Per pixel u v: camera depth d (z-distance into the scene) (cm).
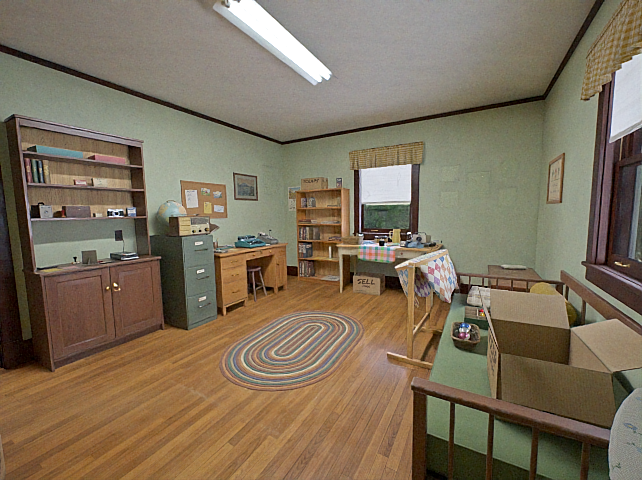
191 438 150.9
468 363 136.7
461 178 379.4
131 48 225.1
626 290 130.6
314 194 495.6
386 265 444.1
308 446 144.5
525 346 123.5
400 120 412.6
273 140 500.0
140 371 216.5
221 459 137.7
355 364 221.5
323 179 461.8
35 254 236.7
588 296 162.8
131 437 152.2
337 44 224.2
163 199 331.0
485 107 356.7
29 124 211.8
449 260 227.6
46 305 212.8
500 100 344.6
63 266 237.4
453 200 386.8
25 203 211.5
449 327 180.4
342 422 160.6
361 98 331.6
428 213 404.9
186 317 289.4
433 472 98.4
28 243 216.5
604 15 171.9
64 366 225.5
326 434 152.1
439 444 95.2
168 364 226.0
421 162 394.1
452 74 276.7
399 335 272.0
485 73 275.8
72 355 227.7
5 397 187.8
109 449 144.6
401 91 314.1
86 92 263.3
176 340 269.0
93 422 163.8
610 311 135.7
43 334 218.8
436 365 138.1
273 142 502.3
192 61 245.6
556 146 270.1
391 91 313.7
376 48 230.6
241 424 160.3
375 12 188.9
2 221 218.4
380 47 229.3
